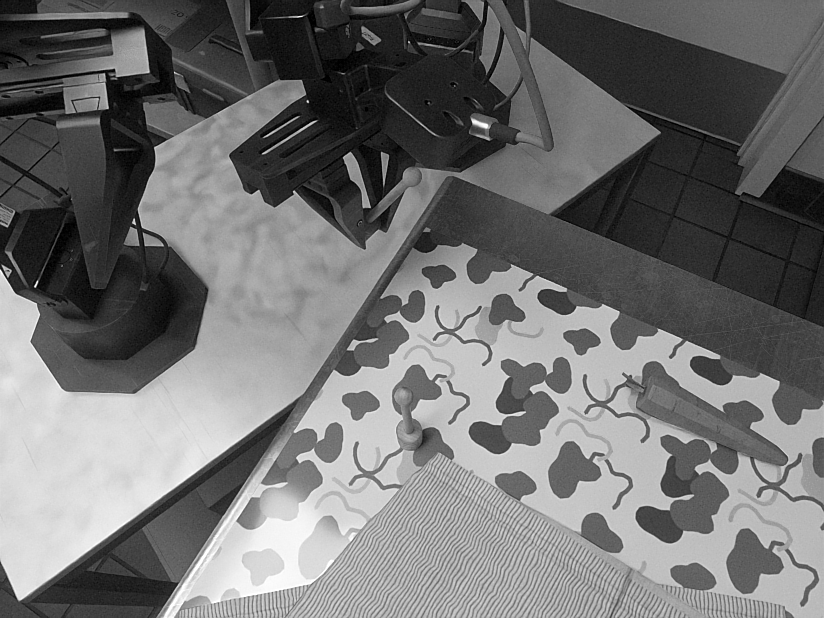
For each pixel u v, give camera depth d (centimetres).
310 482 46.3
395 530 44.2
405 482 46.1
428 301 53.6
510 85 92.6
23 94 26.3
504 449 47.3
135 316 67.3
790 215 161.0
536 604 41.5
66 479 65.5
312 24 30.4
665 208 163.7
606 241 56.5
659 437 47.5
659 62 163.7
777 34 142.9
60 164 174.9
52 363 71.1
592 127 88.3
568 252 56.0
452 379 50.1
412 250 56.2
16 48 26.4
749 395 49.0
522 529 43.9
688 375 49.9
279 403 69.2
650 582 42.2
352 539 44.2
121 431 68.0
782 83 150.8
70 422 68.6
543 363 50.6
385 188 42.5
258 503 45.7
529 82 24.4
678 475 46.1
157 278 71.6
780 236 158.8
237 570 43.5
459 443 47.6
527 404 49.0
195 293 75.2
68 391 70.3
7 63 27.4
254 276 77.3
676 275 54.6
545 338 51.7
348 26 31.4
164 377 71.0
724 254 156.6
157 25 167.1
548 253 56.0
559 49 176.0
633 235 159.7
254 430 67.9
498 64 94.9
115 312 65.9
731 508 44.9
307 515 45.2
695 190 166.4
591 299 53.4
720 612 41.4
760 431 47.6
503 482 46.1
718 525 44.3
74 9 171.2
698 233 159.7
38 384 70.8
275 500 45.7
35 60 27.7
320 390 49.8
